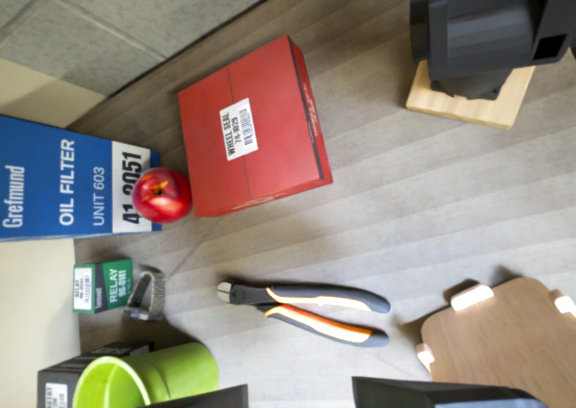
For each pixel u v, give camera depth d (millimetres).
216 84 355
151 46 554
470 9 135
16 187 289
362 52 323
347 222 315
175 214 369
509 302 230
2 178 281
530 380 177
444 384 90
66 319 489
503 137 261
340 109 329
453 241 272
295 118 306
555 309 204
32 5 439
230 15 523
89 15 471
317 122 330
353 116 322
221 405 108
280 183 307
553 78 250
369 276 301
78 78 593
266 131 320
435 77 178
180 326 402
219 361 370
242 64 341
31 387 434
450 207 275
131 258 454
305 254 333
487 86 235
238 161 332
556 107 247
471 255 265
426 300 277
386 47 312
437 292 274
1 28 461
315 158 294
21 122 299
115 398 334
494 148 264
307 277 329
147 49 563
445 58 162
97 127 518
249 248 364
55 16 456
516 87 246
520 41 147
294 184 300
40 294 469
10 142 289
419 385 91
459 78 225
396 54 307
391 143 302
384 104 308
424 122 290
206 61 420
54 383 352
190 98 372
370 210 306
